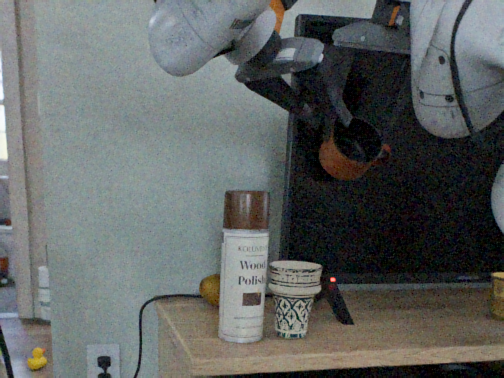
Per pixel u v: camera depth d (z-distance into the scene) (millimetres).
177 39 512
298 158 827
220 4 479
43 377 2077
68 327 1039
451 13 398
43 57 901
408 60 712
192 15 493
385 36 680
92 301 1034
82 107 935
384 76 814
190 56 525
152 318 1067
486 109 442
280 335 755
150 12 914
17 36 2599
